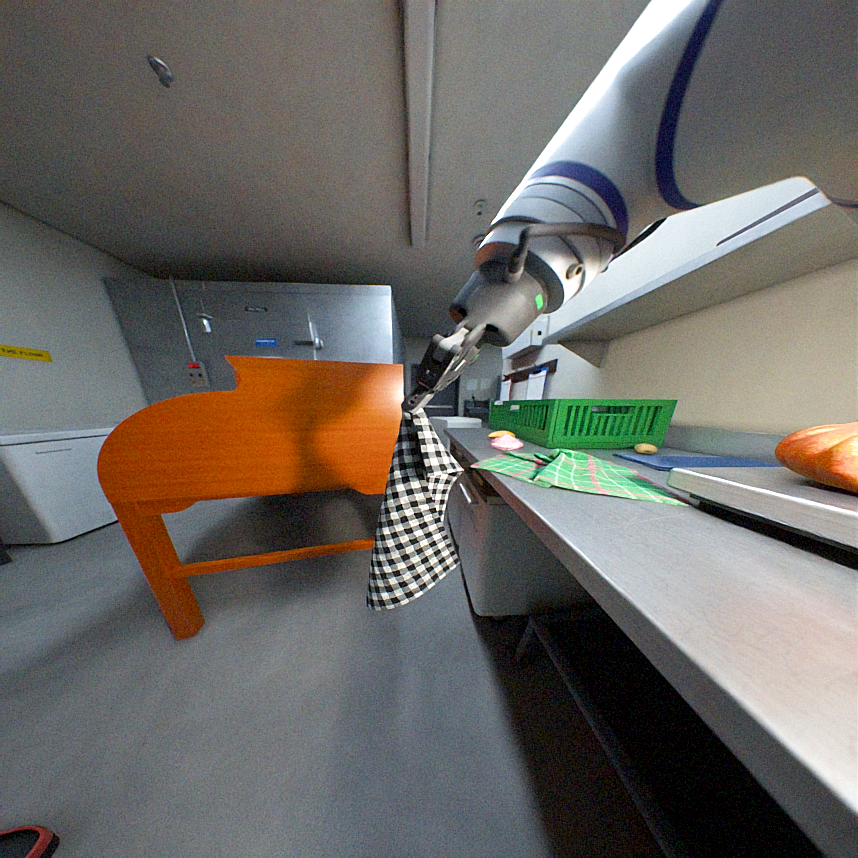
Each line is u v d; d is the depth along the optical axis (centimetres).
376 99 88.4
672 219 73.7
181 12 69.0
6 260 136.2
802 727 9.4
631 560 19.5
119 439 52.3
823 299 46.2
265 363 55.1
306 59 78.2
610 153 11.5
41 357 148.8
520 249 12.2
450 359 16.6
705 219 65.2
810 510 20.0
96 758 48.0
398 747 49.8
